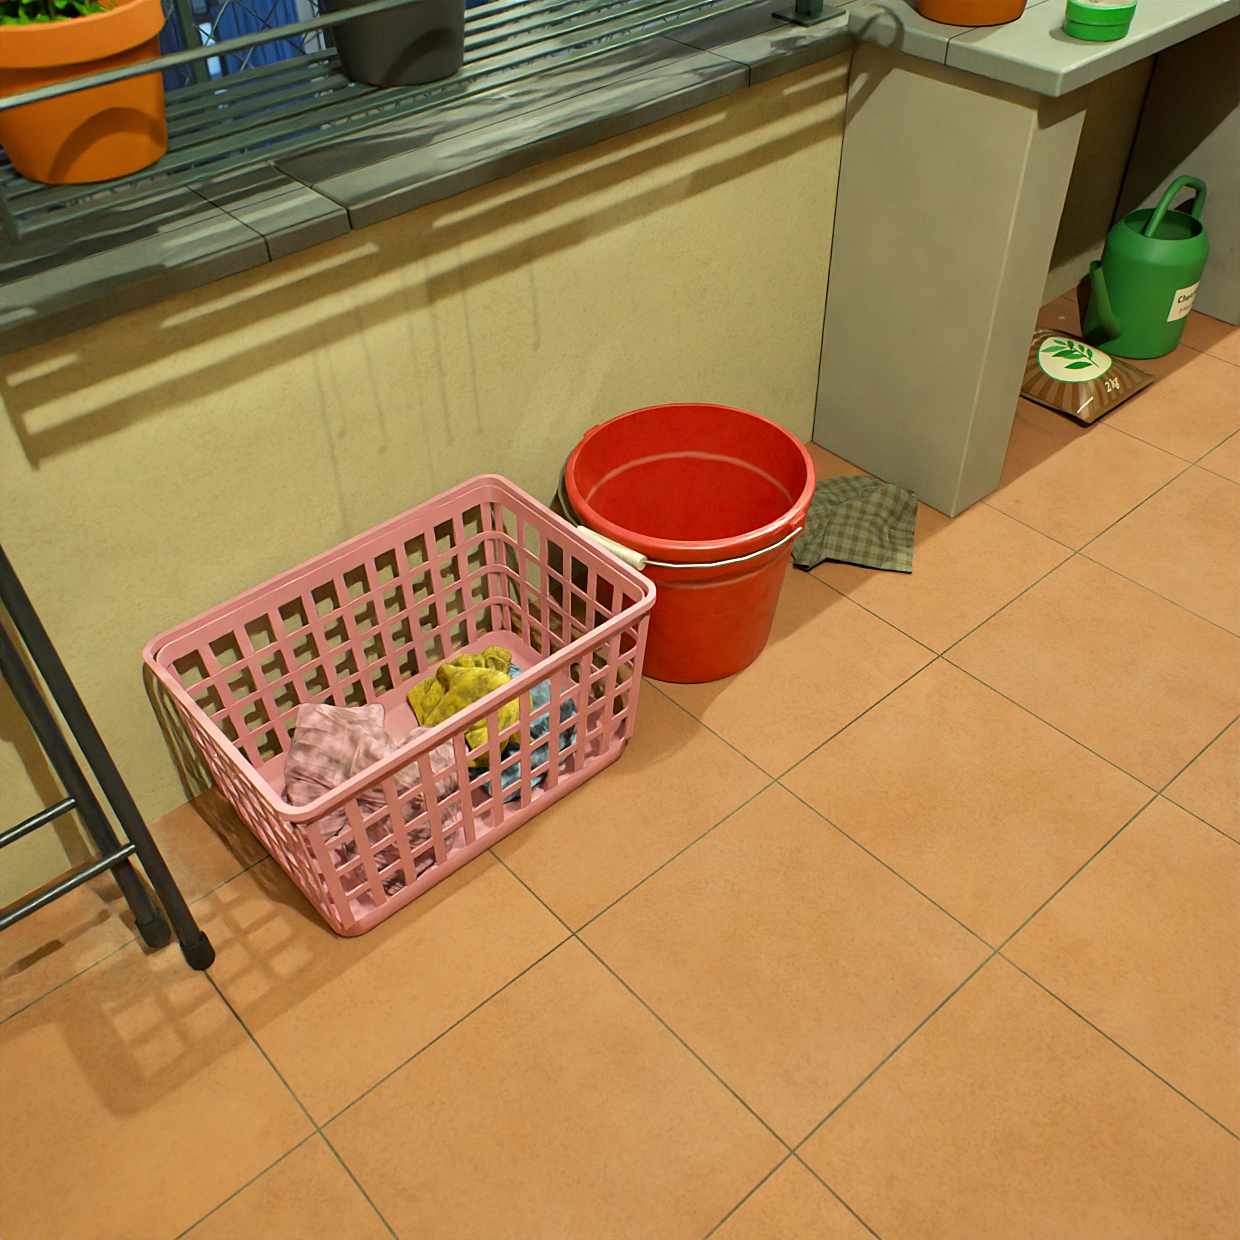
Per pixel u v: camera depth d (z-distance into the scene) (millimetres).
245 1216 1061
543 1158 1091
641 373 1556
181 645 1248
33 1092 1148
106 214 1142
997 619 1595
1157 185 2113
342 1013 1199
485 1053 1165
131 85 820
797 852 1329
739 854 1328
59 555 1136
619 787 1400
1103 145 2054
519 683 1178
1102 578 1650
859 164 1582
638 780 1407
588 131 1289
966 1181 1070
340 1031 1185
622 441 1529
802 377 1801
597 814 1372
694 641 1453
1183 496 1778
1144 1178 1070
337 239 1166
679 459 1572
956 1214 1050
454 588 1469
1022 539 1714
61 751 1102
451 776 1283
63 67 785
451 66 986
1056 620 1591
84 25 772
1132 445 1874
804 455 1442
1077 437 1893
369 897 1293
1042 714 1470
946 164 1485
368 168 1210
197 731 1248
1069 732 1448
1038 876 1300
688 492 1600
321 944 1257
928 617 1600
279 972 1234
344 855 1333
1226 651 1543
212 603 1282
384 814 1160
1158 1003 1191
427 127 1285
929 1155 1087
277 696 1411
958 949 1238
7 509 1081
